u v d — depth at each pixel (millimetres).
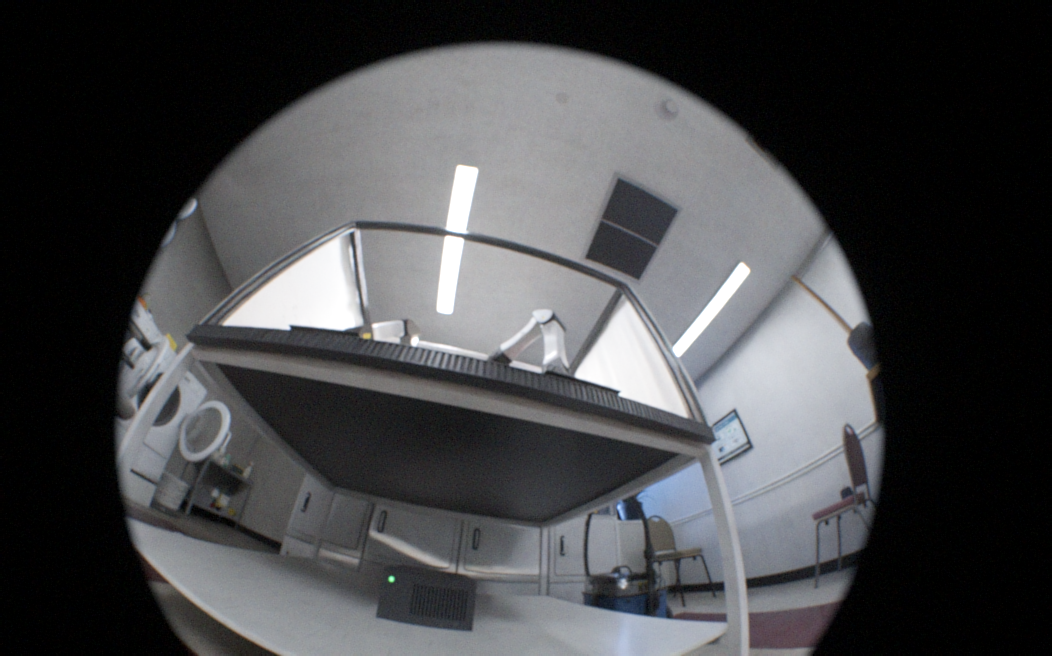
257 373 437
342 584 703
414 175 1071
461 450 689
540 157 962
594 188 1087
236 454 2171
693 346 2036
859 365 529
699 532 2006
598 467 721
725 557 379
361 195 1142
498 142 894
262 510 2143
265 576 418
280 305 658
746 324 1626
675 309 1747
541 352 2430
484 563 1542
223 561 341
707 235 1119
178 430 881
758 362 1553
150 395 204
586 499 1030
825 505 766
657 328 824
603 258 1517
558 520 1335
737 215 885
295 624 252
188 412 971
